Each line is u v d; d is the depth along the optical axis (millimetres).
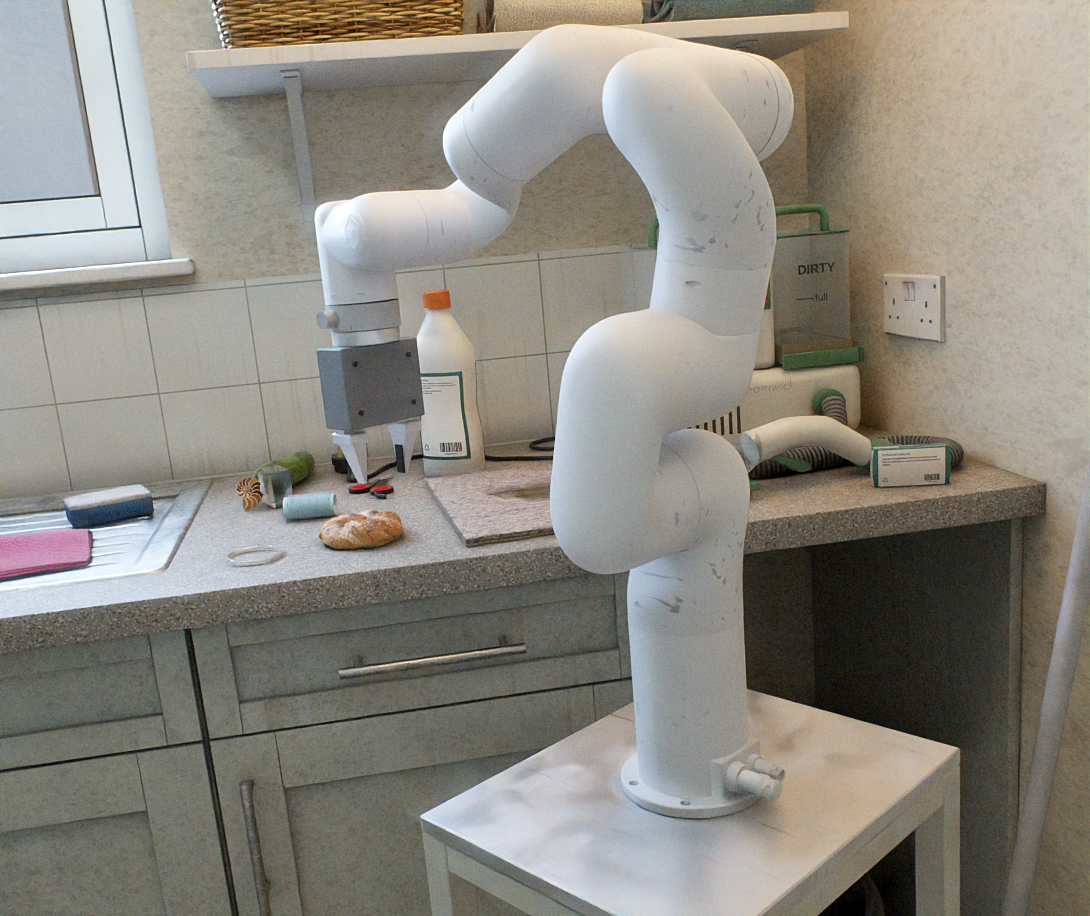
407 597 1151
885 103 1495
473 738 1241
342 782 1234
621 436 765
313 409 1709
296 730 1204
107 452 1672
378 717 1217
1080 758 1248
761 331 1520
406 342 1156
